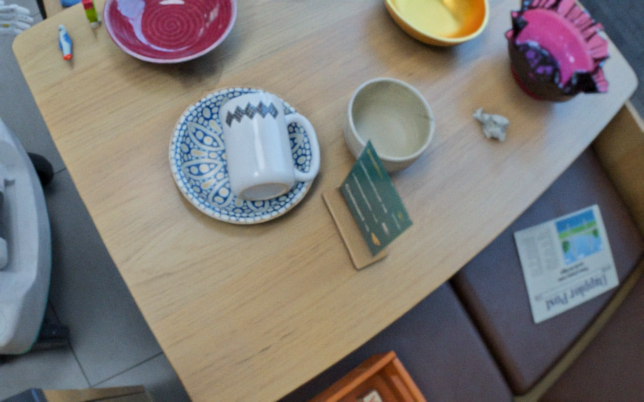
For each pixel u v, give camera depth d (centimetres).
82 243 145.0
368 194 60.6
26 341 106.9
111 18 78.5
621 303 81.7
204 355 62.3
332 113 75.8
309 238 68.1
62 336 121.3
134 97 78.6
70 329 134.6
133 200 71.7
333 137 74.2
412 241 66.8
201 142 74.2
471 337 85.8
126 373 129.0
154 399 124.0
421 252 66.0
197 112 73.9
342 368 85.9
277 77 78.9
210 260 67.6
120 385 127.6
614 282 85.5
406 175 71.0
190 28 81.4
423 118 67.8
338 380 83.9
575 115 73.4
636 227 90.8
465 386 81.7
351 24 82.7
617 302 90.9
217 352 62.4
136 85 79.4
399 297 63.7
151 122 76.6
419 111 68.5
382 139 72.0
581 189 96.4
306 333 62.7
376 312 63.1
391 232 57.2
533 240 92.2
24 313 103.8
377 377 83.3
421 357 85.3
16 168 119.8
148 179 72.9
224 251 68.0
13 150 118.2
